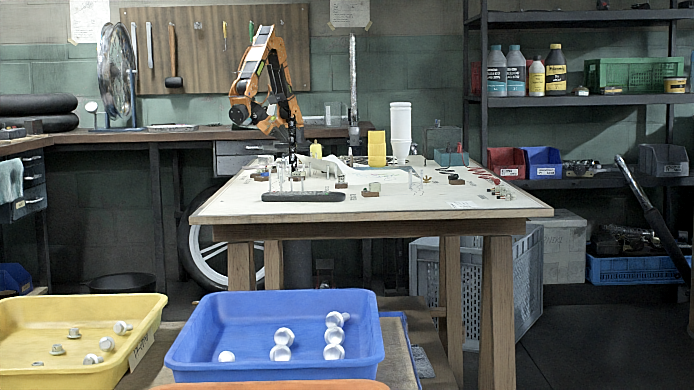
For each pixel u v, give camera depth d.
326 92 4.321
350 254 4.446
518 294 3.248
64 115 3.944
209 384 0.520
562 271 3.766
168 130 3.766
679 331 3.355
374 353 0.590
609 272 3.721
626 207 4.421
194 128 3.779
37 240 3.668
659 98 3.639
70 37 4.268
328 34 4.277
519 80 3.695
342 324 0.708
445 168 2.423
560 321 3.531
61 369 0.556
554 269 3.765
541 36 4.286
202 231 4.422
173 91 4.295
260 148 3.736
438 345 2.328
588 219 4.428
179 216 4.074
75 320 0.745
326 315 0.746
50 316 0.745
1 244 4.369
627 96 3.636
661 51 4.302
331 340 0.661
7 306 0.738
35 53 4.279
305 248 3.099
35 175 3.513
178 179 4.047
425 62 4.301
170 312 3.805
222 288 3.971
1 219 3.283
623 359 3.042
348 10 4.256
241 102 2.763
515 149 3.888
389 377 0.607
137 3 4.248
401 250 3.974
